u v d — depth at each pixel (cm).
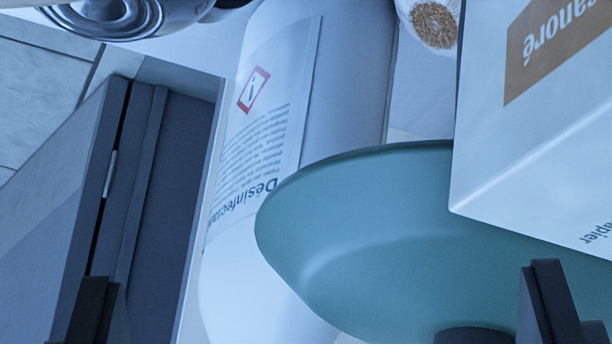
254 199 52.8
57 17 52.3
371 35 55.6
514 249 34.1
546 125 26.9
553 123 26.6
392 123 70.1
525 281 22.1
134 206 238.1
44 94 260.7
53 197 253.2
